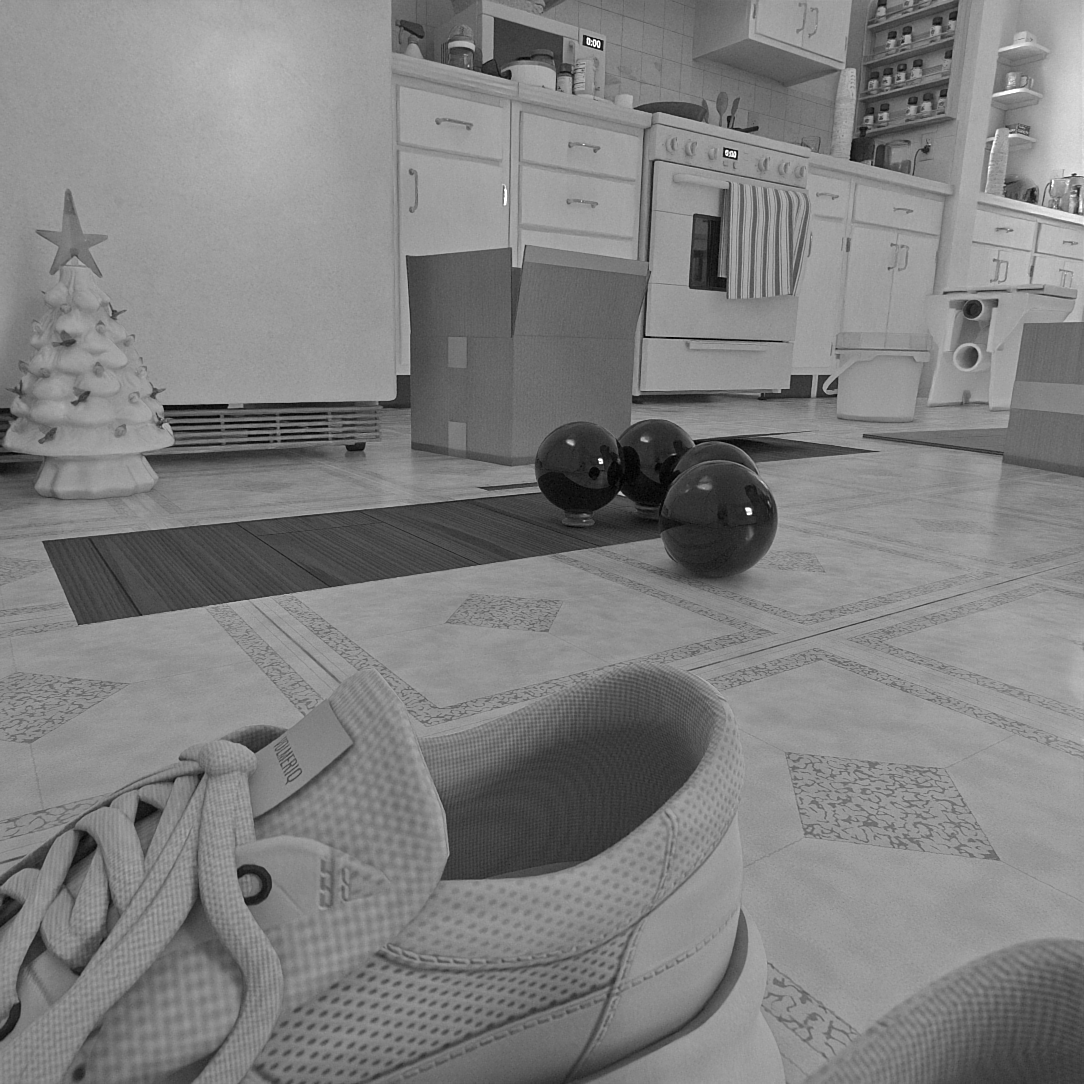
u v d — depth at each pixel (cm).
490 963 15.0
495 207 238.8
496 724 21.6
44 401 93.9
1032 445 145.6
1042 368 143.0
